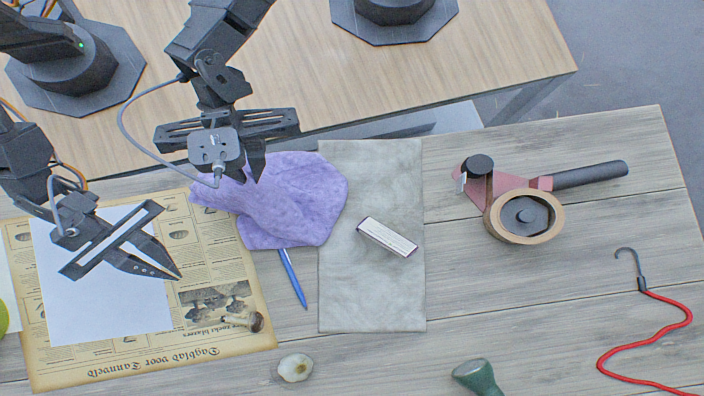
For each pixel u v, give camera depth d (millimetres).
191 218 879
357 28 992
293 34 999
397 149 893
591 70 1810
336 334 860
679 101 1800
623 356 858
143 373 848
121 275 866
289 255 873
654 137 902
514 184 888
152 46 994
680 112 1795
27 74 901
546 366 855
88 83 938
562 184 847
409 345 857
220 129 572
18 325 855
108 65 952
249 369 851
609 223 884
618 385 852
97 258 731
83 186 762
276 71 990
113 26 989
